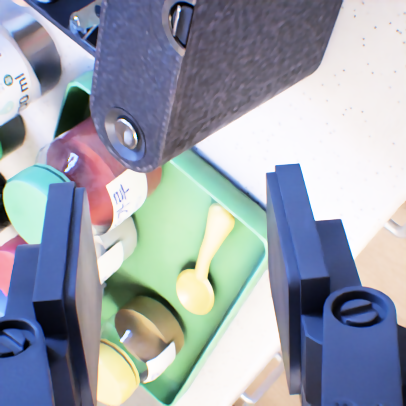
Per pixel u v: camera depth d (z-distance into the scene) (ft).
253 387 7.388
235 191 1.913
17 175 1.881
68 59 2.057
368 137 1.662
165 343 2.273
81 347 0.557
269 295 2.067
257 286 2.076
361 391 0.470
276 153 1.822
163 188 2.081
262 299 2.089
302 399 0.586
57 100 2.160
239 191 1.916
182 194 2.051
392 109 1.598
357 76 1.606
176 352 2.314
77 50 2.022
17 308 0.567
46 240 0.578
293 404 7.181
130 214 2.018
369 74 1.589
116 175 1.920
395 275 5.801
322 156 1.753
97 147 1.921
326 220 0.624
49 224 0.591
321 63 1.639
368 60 1.575
